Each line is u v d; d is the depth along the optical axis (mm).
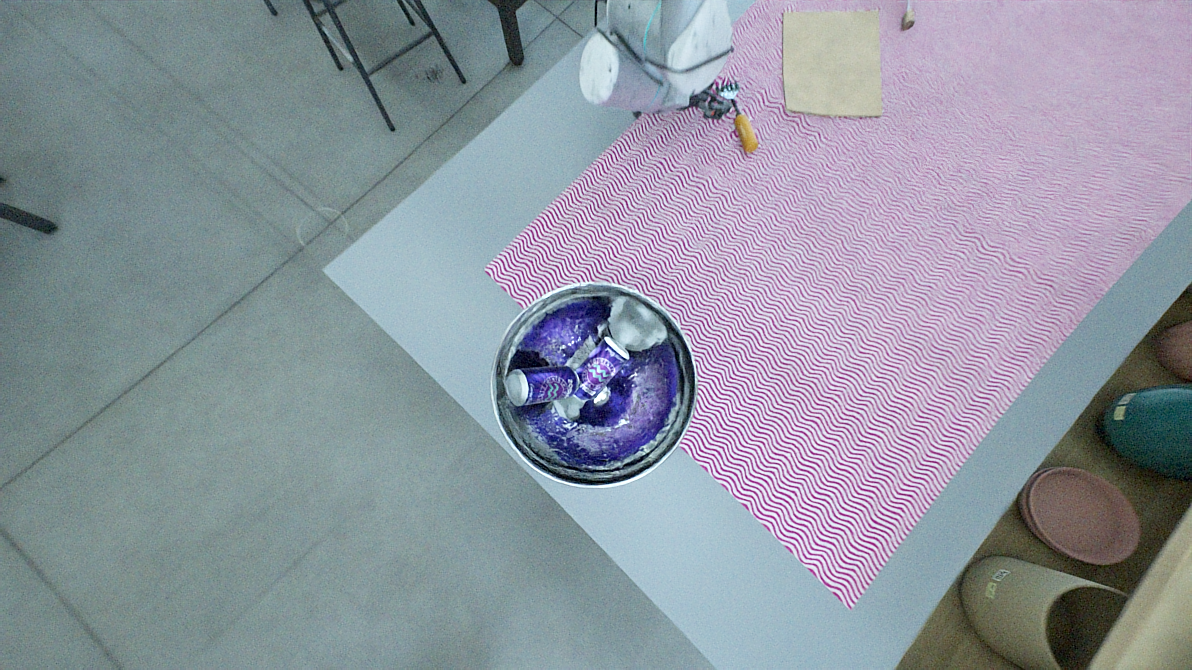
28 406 1554
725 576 755
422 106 1814
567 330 748
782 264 882
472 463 1487
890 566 757
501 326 861
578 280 881
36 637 1401
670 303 867
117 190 1734
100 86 1835
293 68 1856
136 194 1730
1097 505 953
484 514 1449
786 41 997
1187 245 878
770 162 935
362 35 1891
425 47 1877
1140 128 934
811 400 820
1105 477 984
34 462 1513
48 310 1629
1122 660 621
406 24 1903
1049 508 952
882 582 751
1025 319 850
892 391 822
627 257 891
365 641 1374
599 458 691
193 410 1542
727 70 988
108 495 1485
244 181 1741
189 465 1501
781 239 895
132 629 1398
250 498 1474
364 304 875
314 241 1682
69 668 1381
